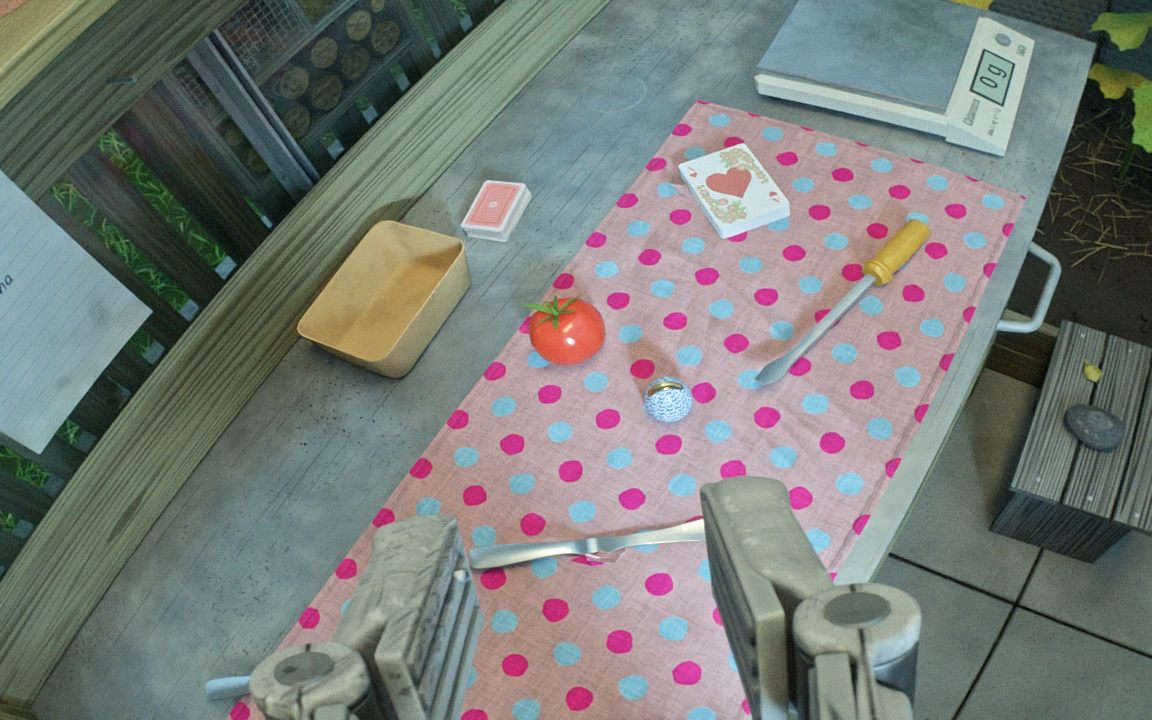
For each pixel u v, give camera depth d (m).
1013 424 1.462
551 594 0.614
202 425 0.722
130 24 0.499
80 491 0.627
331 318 0.751
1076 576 1.295
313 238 0.746
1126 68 1.845
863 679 0.086
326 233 0.757
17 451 1.323
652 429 0.666
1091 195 1.492
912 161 0.749
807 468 0.625
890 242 0.682
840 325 0.679
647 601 0.598
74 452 1.438
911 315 0.670
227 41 1.097
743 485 0.137
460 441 0.694
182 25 0.534
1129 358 1.188
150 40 0.519
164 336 1.530
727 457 0.642
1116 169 1.513
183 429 0.704
